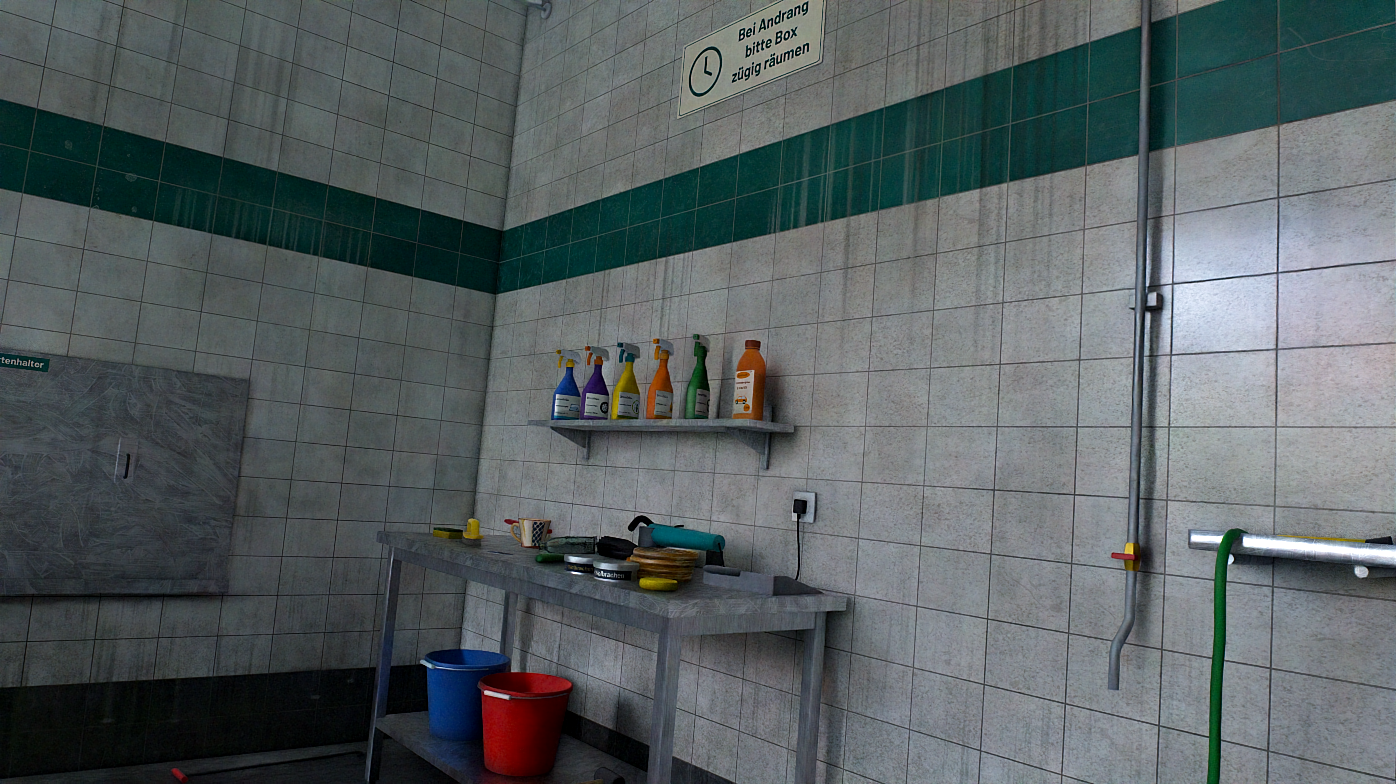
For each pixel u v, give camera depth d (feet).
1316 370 5.550
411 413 12.936
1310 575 5.435
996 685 6.893
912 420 7.793
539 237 13.064
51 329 10.197
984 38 7.724
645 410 10.651
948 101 7.927
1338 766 5.196
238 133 11.537
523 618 12.090
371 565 12.505
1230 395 5.909
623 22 12.110
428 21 13.242
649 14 11.662
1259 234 5.895
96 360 10.444
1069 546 6.604
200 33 11.269
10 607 9.875
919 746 7.327
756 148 9.761
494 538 11.296
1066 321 6.845
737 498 9.297
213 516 11.204
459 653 10.792
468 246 13.570
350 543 12.328
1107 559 6.382
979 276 7.471
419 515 12.971
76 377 10.310
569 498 11.621
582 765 9.504
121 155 10.685
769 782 8.481
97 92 10.537
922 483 7.635
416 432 12.976
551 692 9.050
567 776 9.112
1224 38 6.211
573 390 11.272
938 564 7.417
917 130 8.146
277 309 11.798
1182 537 6.022
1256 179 5.949
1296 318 5.670
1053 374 6.871
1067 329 6.831
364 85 12.609
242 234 11.542
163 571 10.830
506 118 14.034
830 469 8.414
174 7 11.082
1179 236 6.286
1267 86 5.963
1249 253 5.927
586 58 12.720
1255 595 5.647
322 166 12.214
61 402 10.210
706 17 10.735
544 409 12.357
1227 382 5.933
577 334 11.971
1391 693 5.054
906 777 7.380
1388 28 5.467
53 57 10.257
